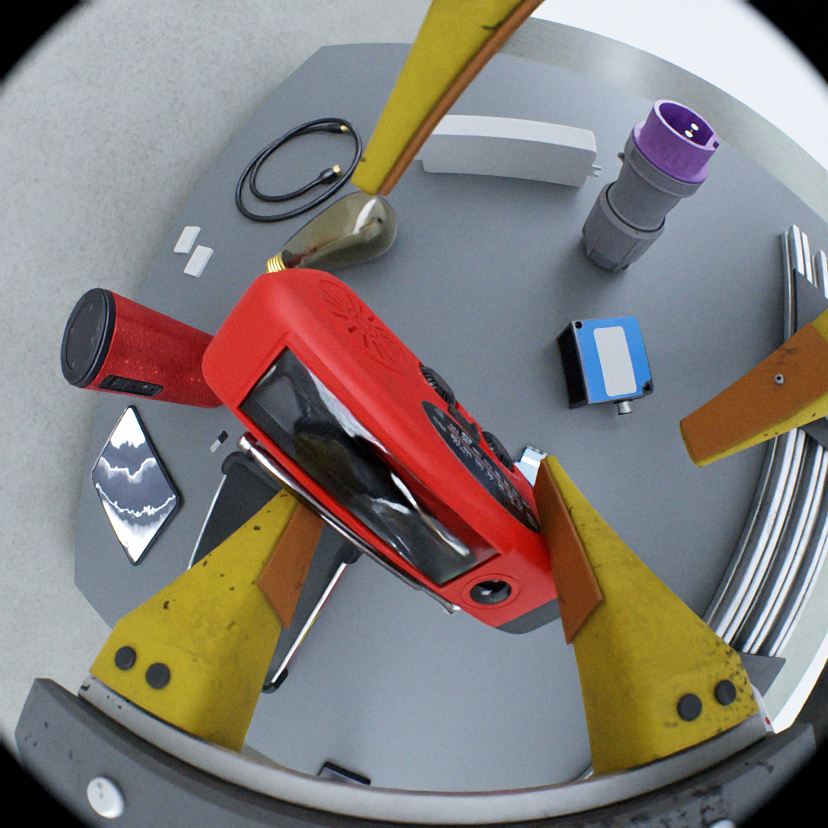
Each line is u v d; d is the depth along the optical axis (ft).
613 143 0.905
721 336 0.800
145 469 1.033
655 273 0.852
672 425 0.811
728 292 0.803
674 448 0.804
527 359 0.892
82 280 0.989
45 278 0.801
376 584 0.896
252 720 0.908
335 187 1.015
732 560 0.717
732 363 0.787
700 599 0.735
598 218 0.709
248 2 0.778
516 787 0.738
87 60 0.407
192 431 1.033
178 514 1.017
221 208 1.120
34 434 0.946
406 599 0.880
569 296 0.889
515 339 0.902
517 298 0.911
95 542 1.093
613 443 0.836
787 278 0.729
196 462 1.020
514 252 0.924
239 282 1.058
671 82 3.439
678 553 0.770
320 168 1.061
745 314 0.786
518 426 0.880
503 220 0.938
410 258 0.969
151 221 1.206
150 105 0.824
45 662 0.922
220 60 0.952
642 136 0.437
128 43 0.500
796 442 0.641
